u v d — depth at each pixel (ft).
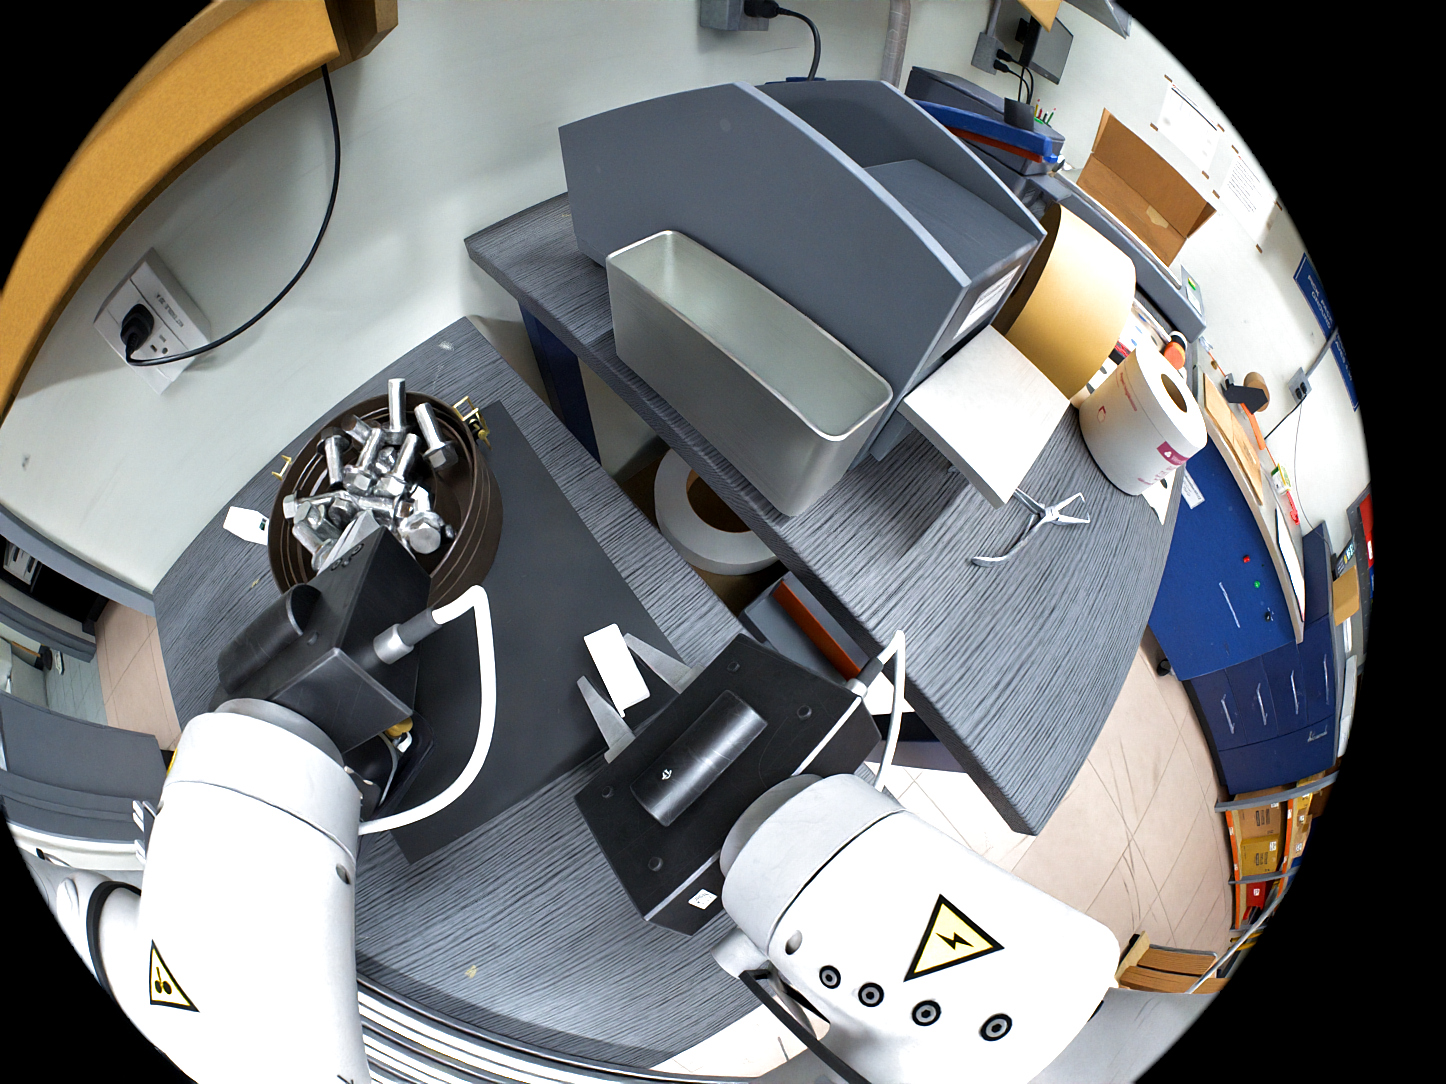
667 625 1.227
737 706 0.653
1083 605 0.893
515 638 1.203
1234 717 2.409
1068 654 0.852
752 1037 2.533
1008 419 0.746
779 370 0.910
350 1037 0.180
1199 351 2.200
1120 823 2.934
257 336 1.093
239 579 1.268
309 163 0.789
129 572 1.112
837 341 0.734
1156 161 0.791
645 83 1.235
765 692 0.695
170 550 1.272
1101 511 0.988
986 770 0.777
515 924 0.938
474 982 0.859
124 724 3.211
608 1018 0.835
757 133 0.543
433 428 1.146
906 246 0.513
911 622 0.892
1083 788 3.162
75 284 0.331
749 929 0.415
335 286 1.197
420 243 1.307
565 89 1.107
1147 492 1.013
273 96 0.495
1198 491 2.262
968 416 0.744
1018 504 0.991
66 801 1.006
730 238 0.773
